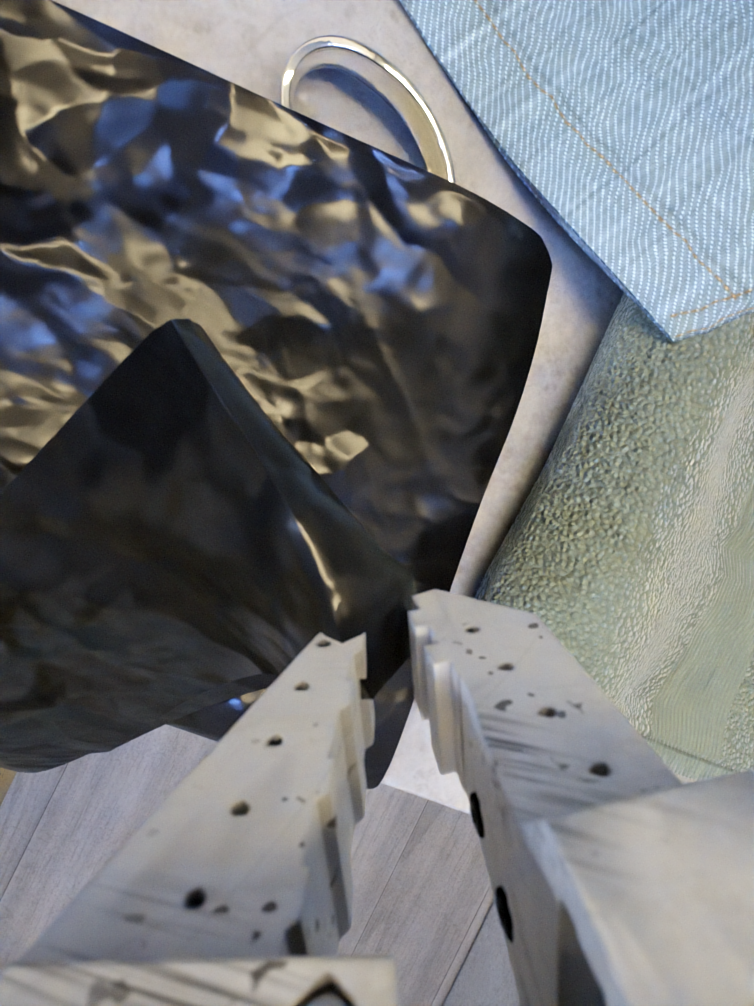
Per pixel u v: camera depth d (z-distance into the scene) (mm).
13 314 179
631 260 195
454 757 96
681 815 51
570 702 79
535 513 206
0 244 172
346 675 89
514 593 201
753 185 190
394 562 107
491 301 198
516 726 76
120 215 179
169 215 182
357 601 99
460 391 205
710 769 236
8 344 180
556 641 91
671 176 195
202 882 61
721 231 191
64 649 159
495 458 217
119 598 144
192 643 152
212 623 141
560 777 68
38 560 138
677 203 194
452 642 94
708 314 190
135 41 166
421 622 100
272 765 75
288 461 99
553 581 196
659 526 194
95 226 178
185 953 55
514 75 203
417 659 101
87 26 163
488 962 1248
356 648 95
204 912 58
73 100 167
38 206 172
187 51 185
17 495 128
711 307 190
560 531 199
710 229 192
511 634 94
